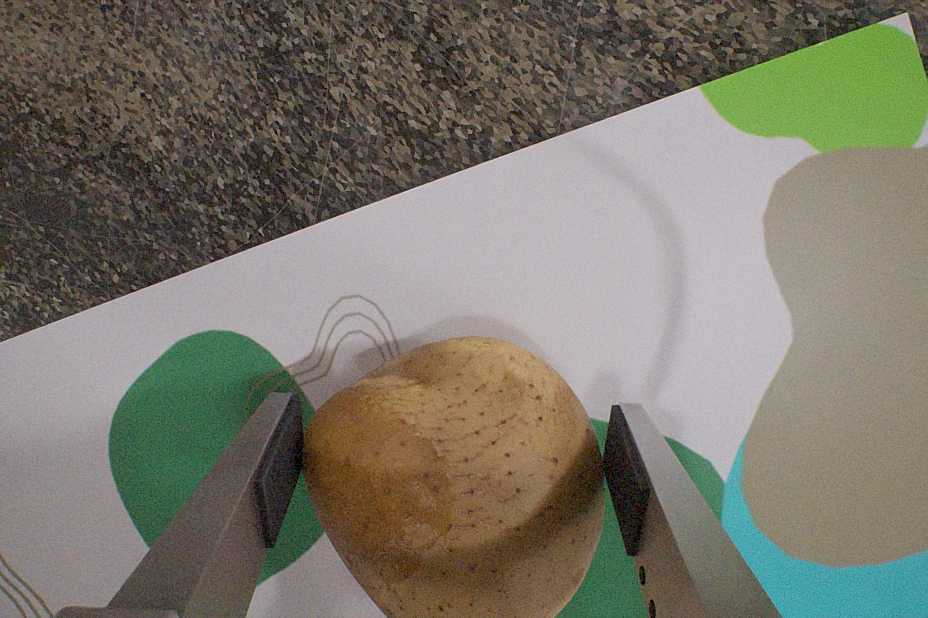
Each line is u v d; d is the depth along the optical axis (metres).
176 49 0.212
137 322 0.224
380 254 0.201
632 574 0.194
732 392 0.182
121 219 0.224
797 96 0.170
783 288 0.176
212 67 0.210
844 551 0.180
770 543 0.184
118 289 0.228
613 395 0.190
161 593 0.101
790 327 0.177
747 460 0.183
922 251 0.167
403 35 0.195
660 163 0.180
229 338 0.216
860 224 0.170
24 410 0.240
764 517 0.184
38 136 0.228
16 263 0.237
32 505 0.244
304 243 0.206
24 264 0.236
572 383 0.192
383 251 0.201
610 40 0.182
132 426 0.229
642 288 0.184
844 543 0.179
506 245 0.192
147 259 0.224
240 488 0.126
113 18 0.216
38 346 0.235
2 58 0.228
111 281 0.228
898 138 0.166
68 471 0.238
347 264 0.204
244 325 0.214
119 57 0.218
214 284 0.215
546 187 0.187
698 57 0.177
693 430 0.186
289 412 0.154
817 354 0.176
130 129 0.220
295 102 0.205
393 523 0.142
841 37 0.166
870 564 0.178
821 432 0.178
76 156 0.226
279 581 0.222
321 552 0.217
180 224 0.219
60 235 0.231
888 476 0.175
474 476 0.142
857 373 0.174
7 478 0.245
